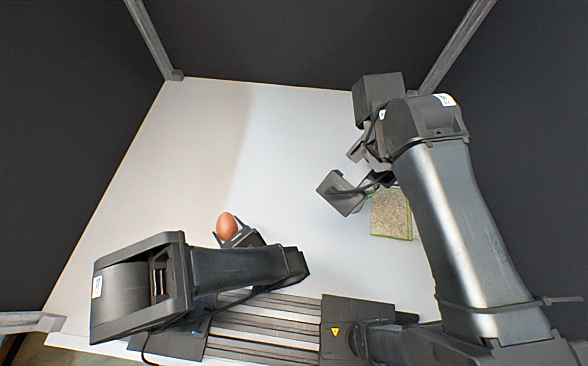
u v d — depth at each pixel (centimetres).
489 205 59.1
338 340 55.1
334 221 74.5
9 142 51.9
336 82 98.8
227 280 29.0
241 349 56.2
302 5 75.4
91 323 23.7
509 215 53.3
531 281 46.8
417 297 64.3
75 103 65.7
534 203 48.1
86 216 73.4
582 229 39.6
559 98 45.7
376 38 81.2
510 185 54.0
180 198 78.4
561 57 46.2
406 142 23.1
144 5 81.8
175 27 87.2
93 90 70.7
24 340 119.6
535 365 16.1
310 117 94.9
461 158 21.9
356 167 36.3
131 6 79.4
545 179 46.5
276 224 74.1
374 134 32.1
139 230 73.3
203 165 84.4
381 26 77.7
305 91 101.9
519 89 54.6
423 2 70.4
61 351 117.4
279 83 103.1
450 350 18.5
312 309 59.5
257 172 83.0
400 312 59.1
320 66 93.3
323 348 54.4
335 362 53.9
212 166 84.2
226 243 42.9
